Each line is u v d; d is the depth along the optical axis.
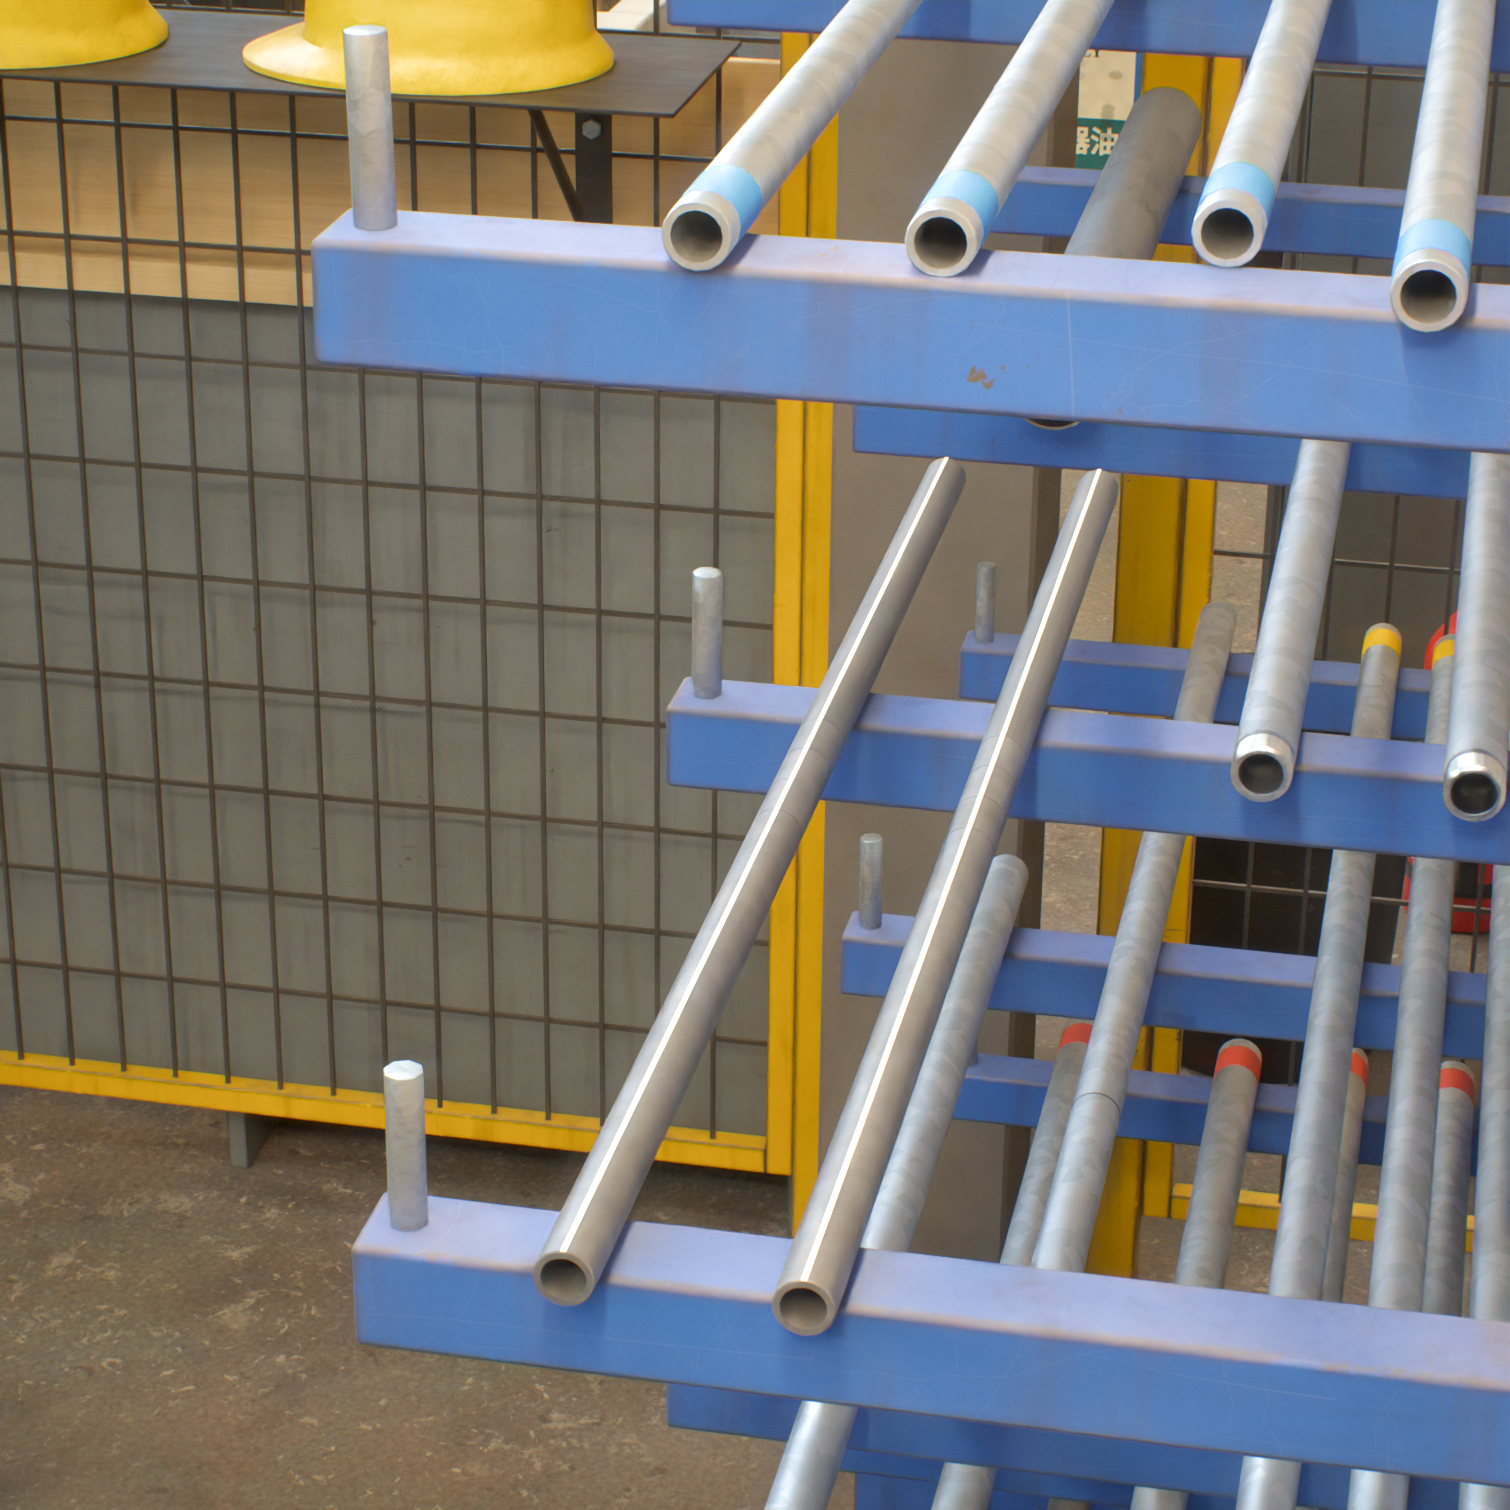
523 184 3.059
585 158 2.929
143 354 3.110
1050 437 2.066
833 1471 1.684
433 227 1.102
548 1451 3.104
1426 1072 2.021
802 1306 1.195
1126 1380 1.190
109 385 3.212
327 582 3.245
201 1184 3.501
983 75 2.656
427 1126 3.349
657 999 3.255
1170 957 2.201
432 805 3.223
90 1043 3.495
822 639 3.059
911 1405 1.211
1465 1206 2.570
